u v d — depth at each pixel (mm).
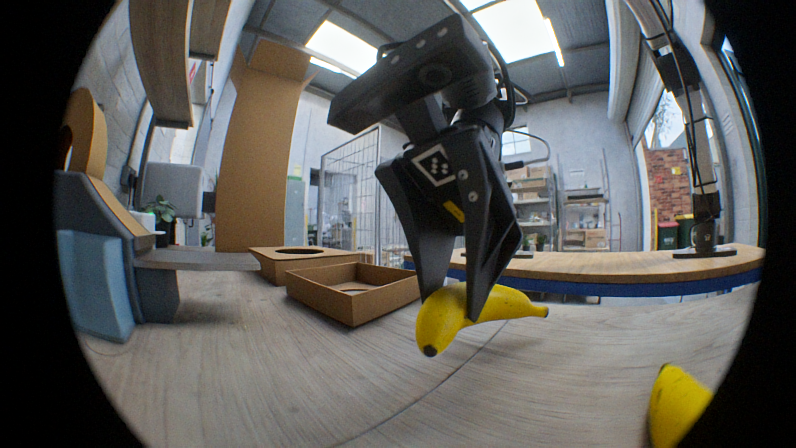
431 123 143
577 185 3849
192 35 404
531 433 63
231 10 1025
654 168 2555
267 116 570
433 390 119
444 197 178
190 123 566
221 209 469
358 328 220
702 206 149
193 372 74
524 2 1992
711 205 124
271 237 578
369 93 128
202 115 1773
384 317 256
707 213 138
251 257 230
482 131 124
